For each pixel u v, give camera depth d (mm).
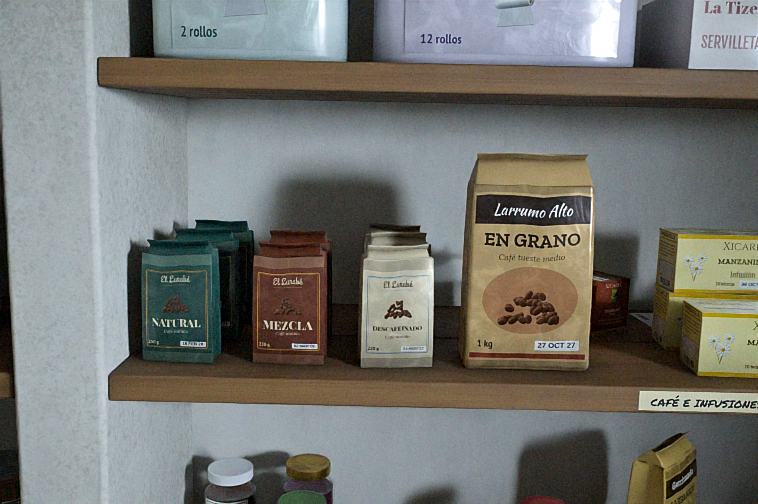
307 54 864
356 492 1296
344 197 1219
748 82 810
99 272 841
